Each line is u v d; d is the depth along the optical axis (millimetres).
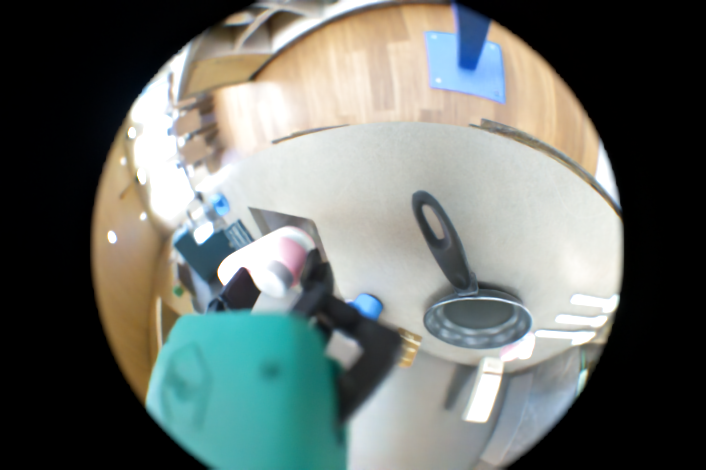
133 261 578
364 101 739
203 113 1187
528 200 87
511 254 129
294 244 104
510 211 106
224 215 754
